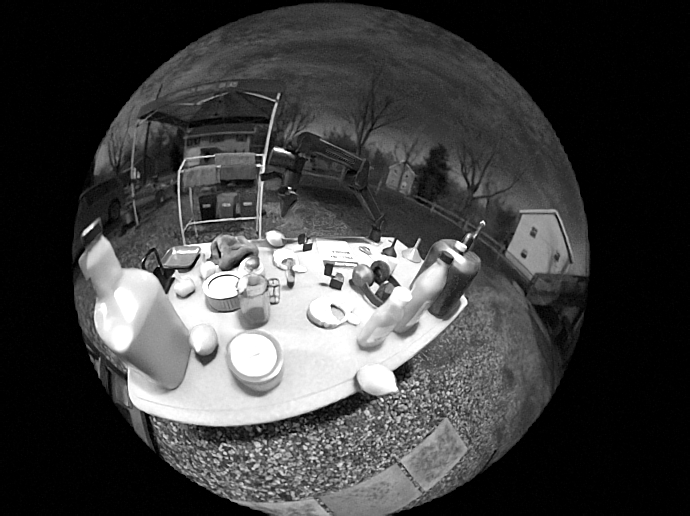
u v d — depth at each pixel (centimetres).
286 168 43.1
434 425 52.2
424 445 39.0
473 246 45.2
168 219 197.4
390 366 28.6
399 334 36.6
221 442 29.3
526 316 177.9
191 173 96.6
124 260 85.0
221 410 13.9
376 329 28.0
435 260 42.5
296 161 41.5
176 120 157.0
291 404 19.2
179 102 96.0
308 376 24.5
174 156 1269.3
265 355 19.7
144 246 122.3
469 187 975.9
